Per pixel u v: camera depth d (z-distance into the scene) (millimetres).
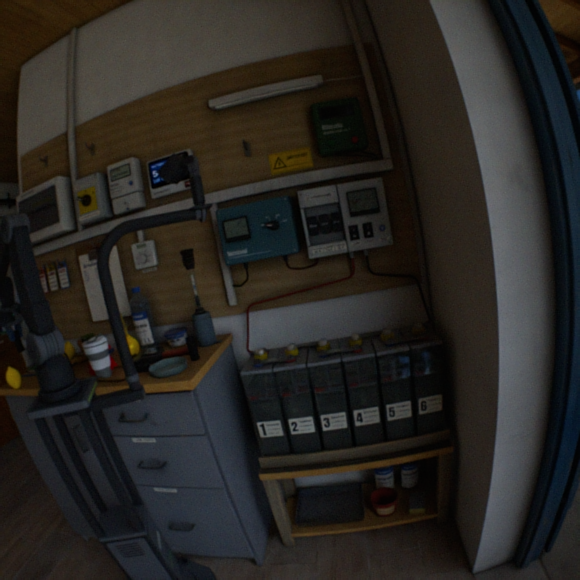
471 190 730
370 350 1116
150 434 1015
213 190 1291
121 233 819
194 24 1188
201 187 922
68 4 989
